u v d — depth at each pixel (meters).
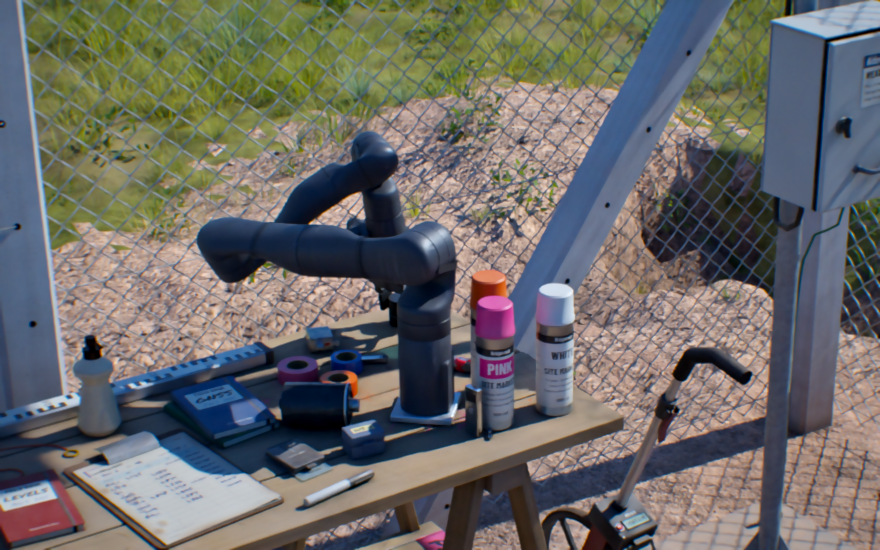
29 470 2.812
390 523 3.951
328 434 2.916
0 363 3.181
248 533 2.625
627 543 3.417
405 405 2.956
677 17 3.866
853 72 3.159
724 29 7.933
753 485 4.296
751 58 7.653
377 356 3.170
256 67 7.248
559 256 3.869
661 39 3.877
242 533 2.625
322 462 2.814
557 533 4.096
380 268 2.859
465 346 3.234
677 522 4.137
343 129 6.614
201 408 2.951
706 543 3.945
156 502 2.702
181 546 2.592
